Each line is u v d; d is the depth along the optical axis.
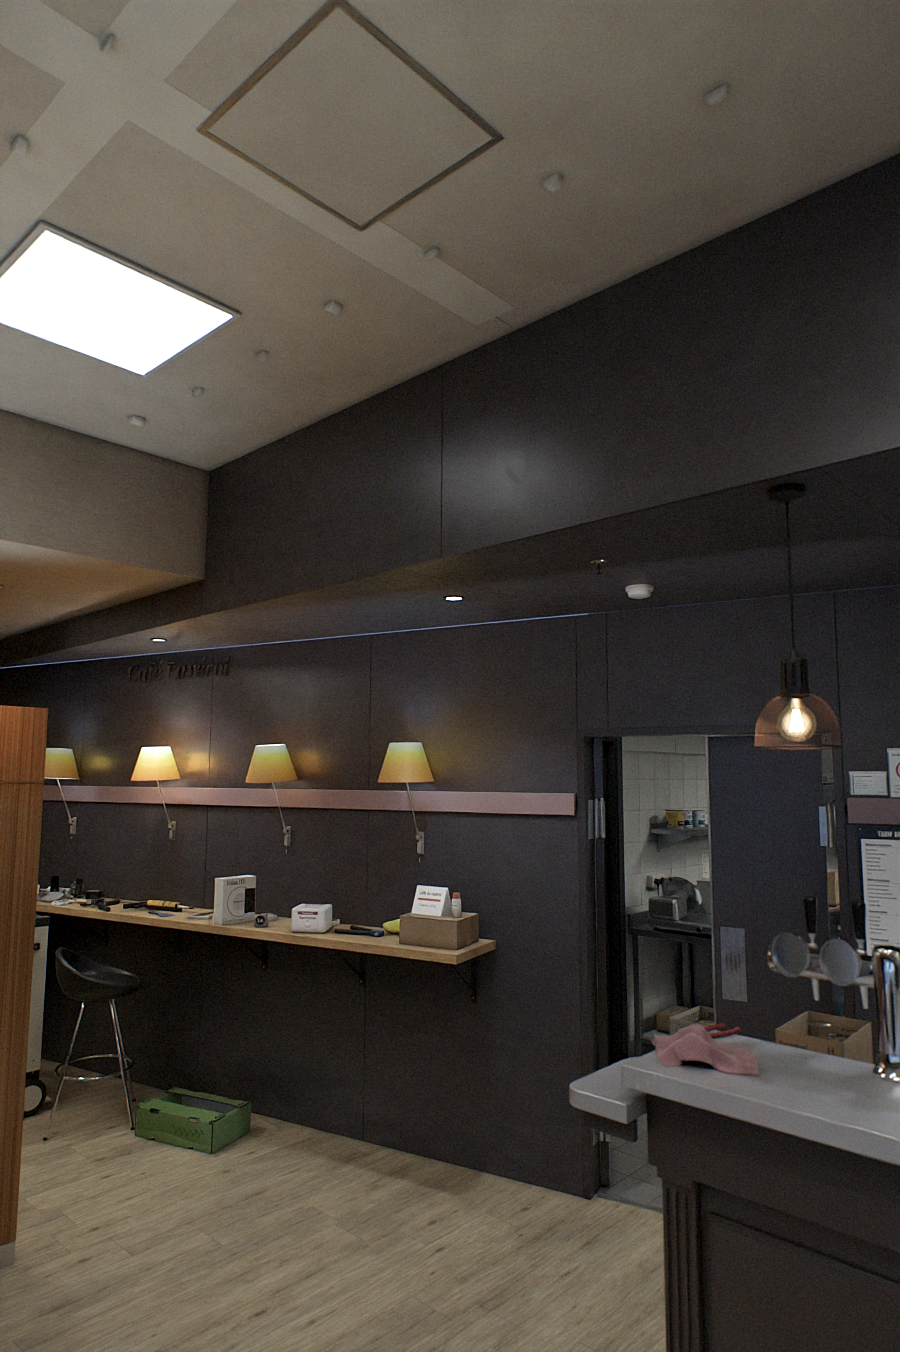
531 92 1.840
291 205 2.208
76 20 1.672
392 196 2.169
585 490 2.558
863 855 3.347
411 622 4.265
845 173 2.080
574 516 2.578
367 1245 3.349
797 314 2.148
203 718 5.159
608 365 2.541
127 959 5.254
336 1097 4.413
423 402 3.100
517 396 2.783
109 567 3.857
